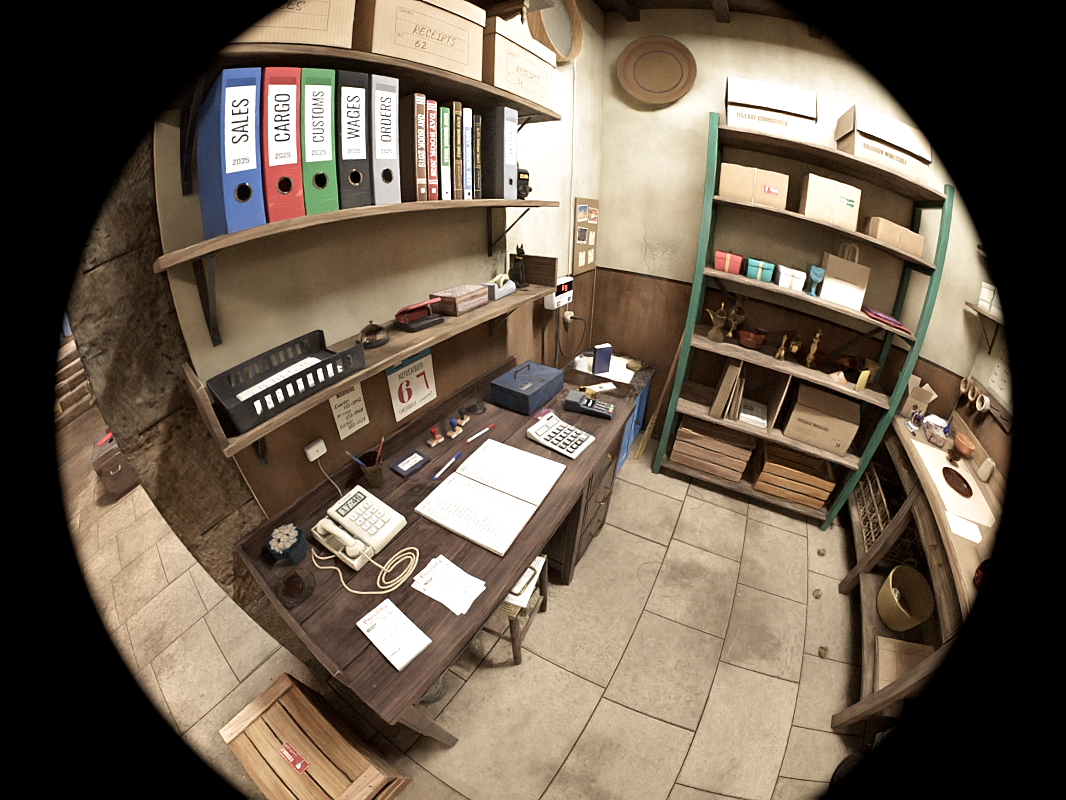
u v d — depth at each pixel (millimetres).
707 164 1289
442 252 1113
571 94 1380
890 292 1306
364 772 625
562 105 1357
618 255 2155
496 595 753
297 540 761
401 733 959
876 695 647
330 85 399
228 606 1261
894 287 1278
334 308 840
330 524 801
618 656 1281
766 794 635
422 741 944
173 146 323
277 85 322
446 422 1341
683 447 2119
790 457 2048
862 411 1648
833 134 1089
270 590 620
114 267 320
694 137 1537
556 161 1489
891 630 922
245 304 620
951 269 977
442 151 705
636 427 2594
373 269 907
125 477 1682
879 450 1688
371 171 569
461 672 1215
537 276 1379
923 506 890
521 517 941
